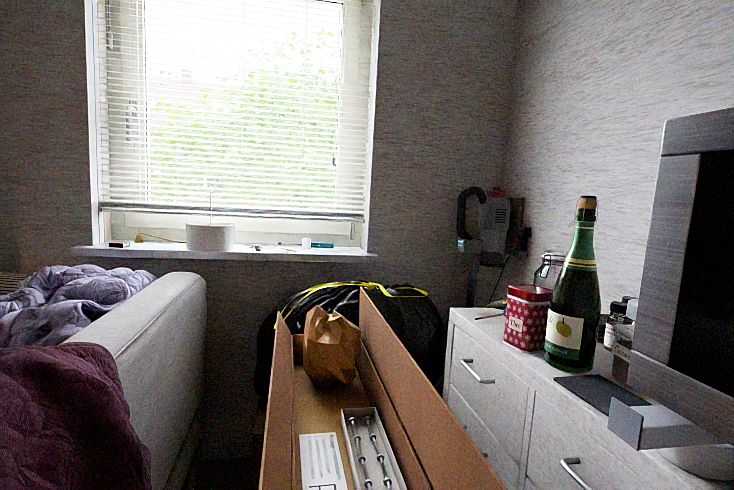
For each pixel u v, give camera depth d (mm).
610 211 1095
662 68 953
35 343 903
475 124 1620
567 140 1274
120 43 1487
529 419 760
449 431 521
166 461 1017
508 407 832
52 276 1192
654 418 421
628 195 1038
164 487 1044
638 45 1022
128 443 515
